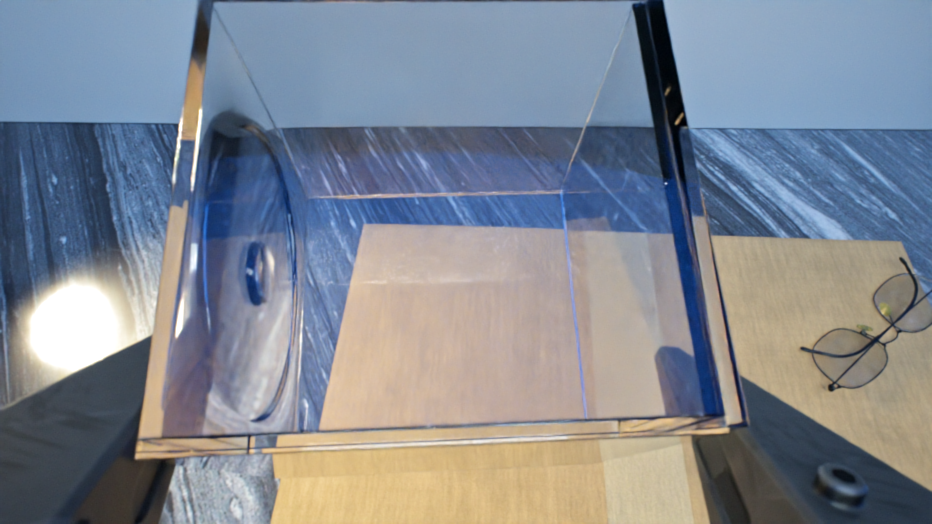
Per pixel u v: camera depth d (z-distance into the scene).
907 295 0.431
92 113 0.555
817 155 0.519
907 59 0.479
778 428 0.092
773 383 0.395
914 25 0.456
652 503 0.353
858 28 0.460
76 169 0.529
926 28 0.458
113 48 0.499
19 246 0.480
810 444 0.089
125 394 0.084
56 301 0.449
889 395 0.388
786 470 0.083
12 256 0.475
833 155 0.518
